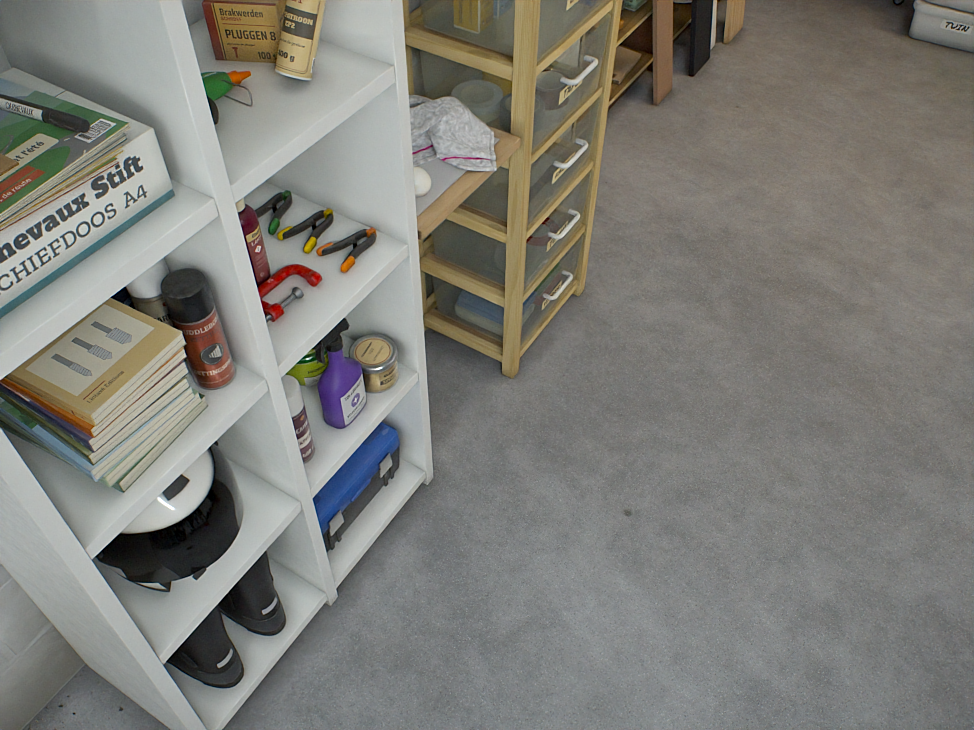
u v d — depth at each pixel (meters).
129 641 1.333
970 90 3.417
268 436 1.507
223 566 1.539
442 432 2.286
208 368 1.307
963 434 2.294
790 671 1.867
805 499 2.156
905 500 2.156
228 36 1.283
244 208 1.397
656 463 2.224
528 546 2.062
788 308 2.604
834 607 1.966
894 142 3.180
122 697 1.821
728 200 2.949
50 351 1.177
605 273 2.702
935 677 1.862
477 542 2.068
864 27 3.749
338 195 1.598
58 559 1.146
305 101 1.243
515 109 1.782
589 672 1.861
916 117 3.289
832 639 1.915
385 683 1.843
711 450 2.253
